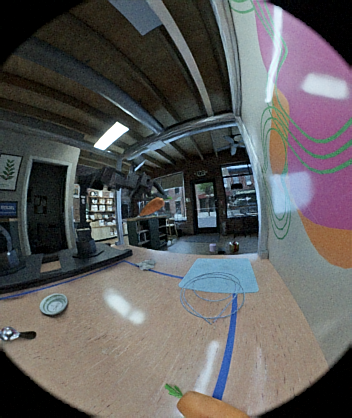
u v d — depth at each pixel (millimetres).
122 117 1726
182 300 236
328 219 57
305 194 125
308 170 101
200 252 2320
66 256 352
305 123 63
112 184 4553
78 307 133
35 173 1387
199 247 2677
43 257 259
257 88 141
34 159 714
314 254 82
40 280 128
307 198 119
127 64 494
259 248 404
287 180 197
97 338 71
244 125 415
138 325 139
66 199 1449
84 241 434
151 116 1478
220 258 489
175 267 457
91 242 467
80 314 114
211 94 1277
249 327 94
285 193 220
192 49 403
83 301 163
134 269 434
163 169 4832
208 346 80
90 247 450
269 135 226
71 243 1453
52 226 1933
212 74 817
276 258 263
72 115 1060
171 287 305
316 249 79
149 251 696
